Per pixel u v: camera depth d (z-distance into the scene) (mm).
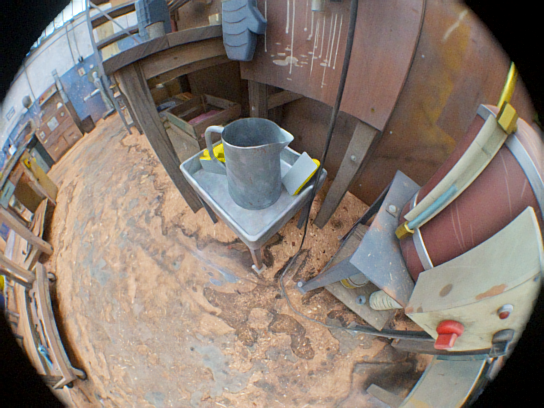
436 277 139
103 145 1420
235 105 782
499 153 52
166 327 552
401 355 433
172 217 868
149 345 485
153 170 1085
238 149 320
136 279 661
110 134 1565
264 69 411
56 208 873
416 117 414
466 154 96
